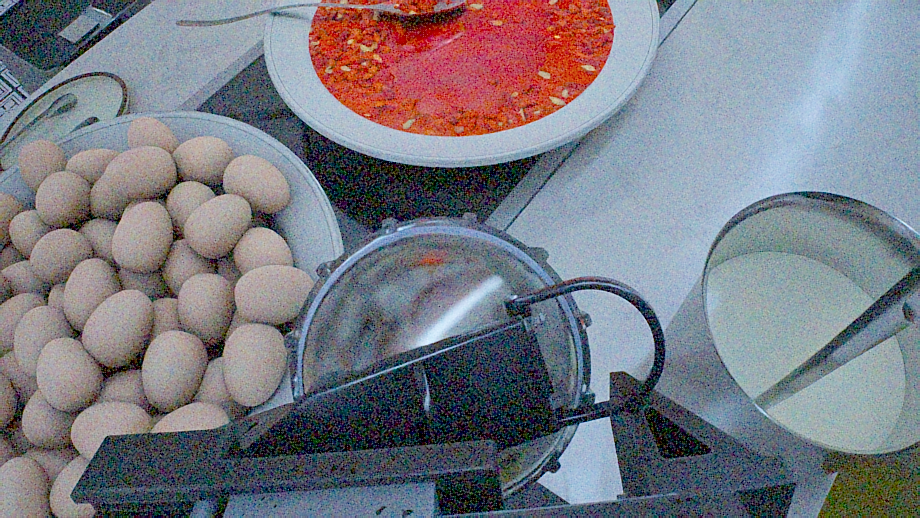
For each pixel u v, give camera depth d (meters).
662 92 0.628
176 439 0.124
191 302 0.425
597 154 0.591
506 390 0.143
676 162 0.582
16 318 0.435
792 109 0.609
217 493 0.112
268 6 0.733
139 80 0.683
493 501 0.113
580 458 0.451
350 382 0.143
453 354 0.143
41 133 0.642
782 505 0.127
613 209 0.559
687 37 0.668
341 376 0.149
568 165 0.586
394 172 0.593
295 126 0.631
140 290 0.459
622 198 0.564
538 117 0.543
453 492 0.112
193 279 0.433
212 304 0.428
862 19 0.674
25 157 0.496
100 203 0.488
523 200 0.568
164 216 0.453
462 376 0.143
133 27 0.733
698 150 0.588
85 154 0.507
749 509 0.128
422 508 0.105
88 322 0.403
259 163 0.478
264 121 0.637
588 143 0.599
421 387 0.139
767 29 0.670
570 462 0.450
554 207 0.563
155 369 0.398
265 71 0.675
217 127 0.540
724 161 0.580
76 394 0.382
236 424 0.152
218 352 0.466
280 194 0.478
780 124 0.600
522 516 0.098
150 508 0.120
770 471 0.127
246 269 0.453
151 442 0.124
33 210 0.486
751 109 0.611
